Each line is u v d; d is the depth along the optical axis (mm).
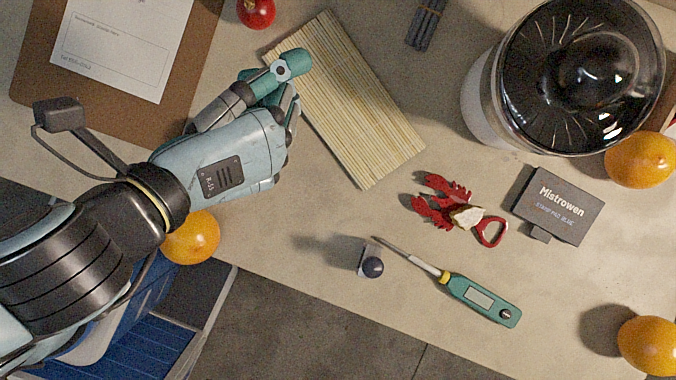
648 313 781
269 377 1693
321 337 1689
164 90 709
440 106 734
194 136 423
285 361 1691
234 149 432
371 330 1695
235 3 705
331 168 735
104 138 715
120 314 1017
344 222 744
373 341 1699
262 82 450
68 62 698
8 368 771
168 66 704
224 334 1671
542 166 750
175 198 404
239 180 452
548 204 740
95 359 1022
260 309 1668
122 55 700
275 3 708
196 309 1473
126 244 391
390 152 727
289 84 483
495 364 778
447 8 720
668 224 768
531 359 780
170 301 1467
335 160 734
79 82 703
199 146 419
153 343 1291
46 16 693
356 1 713
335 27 705
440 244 755
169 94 710
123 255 388
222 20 707
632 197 762
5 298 341
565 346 780
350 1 713
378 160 727
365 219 745
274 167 471
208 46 706
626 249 769
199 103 716
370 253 705
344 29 716
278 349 1685
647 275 775
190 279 1463
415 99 731
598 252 768
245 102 445
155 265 1180
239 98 440
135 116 711
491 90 564
